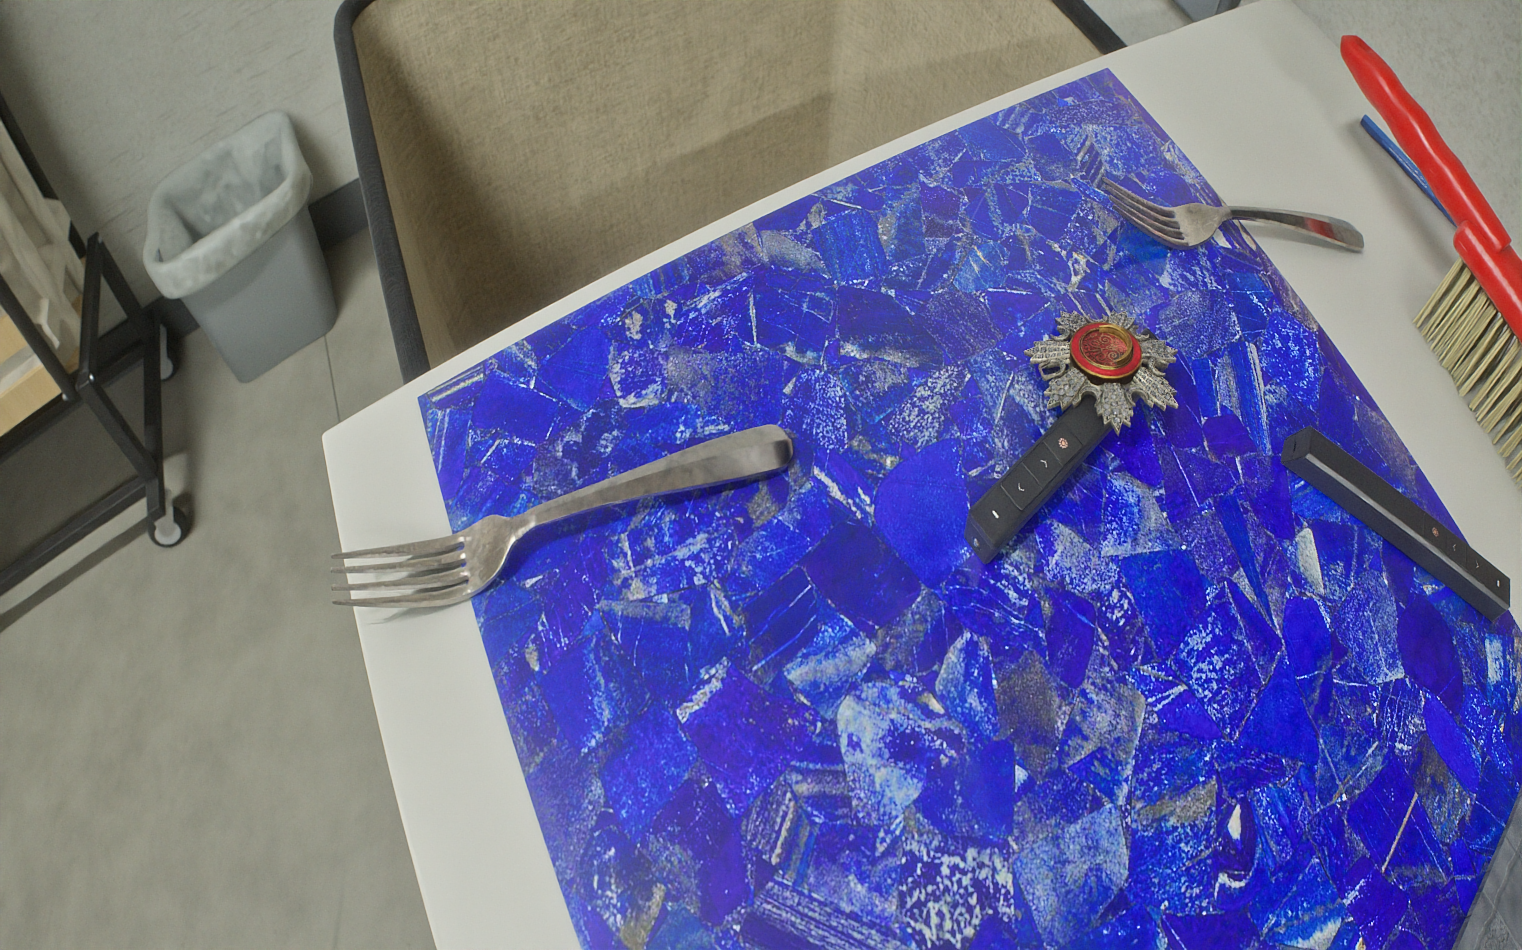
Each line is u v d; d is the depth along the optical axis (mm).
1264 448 368
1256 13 546
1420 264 435
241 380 1512
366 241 1691
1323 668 318
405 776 298
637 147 1114
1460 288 381
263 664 1267
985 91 954
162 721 1211
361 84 703
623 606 330
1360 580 336
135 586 1319
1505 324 379
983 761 304
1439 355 402
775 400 374
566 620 327
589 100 1029
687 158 1170
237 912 1087
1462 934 259
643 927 277
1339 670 317
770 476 357
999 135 458
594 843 289
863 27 1137
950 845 291
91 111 1188
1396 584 335
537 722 309
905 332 392
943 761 304
